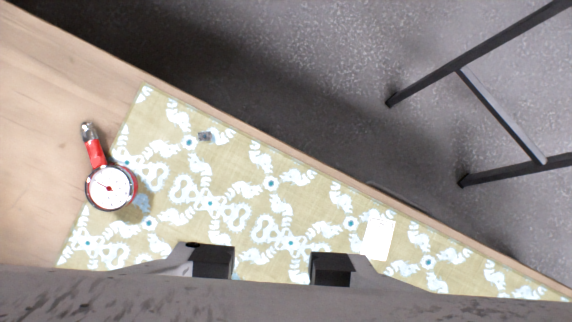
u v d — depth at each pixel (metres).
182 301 0.058
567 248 1.545
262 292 0.063
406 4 1.458
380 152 1.494
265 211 0.623
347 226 0.629
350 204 0.627
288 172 0.620
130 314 0.053
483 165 1.510
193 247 0.110
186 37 1.441
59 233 0.617
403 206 0.631
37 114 0.603
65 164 0.609
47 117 0.604
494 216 1.526
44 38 0.595
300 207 0.625
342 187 0.624
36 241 0.616
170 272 0.094
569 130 1.512
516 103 1.498
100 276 0.064
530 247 1.539
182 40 1.441
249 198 0.621
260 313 0.056
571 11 1.480
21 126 0.603
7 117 0.602
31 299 0.055
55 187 0.611
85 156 0.610
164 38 1.439
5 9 0.590
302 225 0.627
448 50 1.475
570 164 1.131
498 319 0.060
